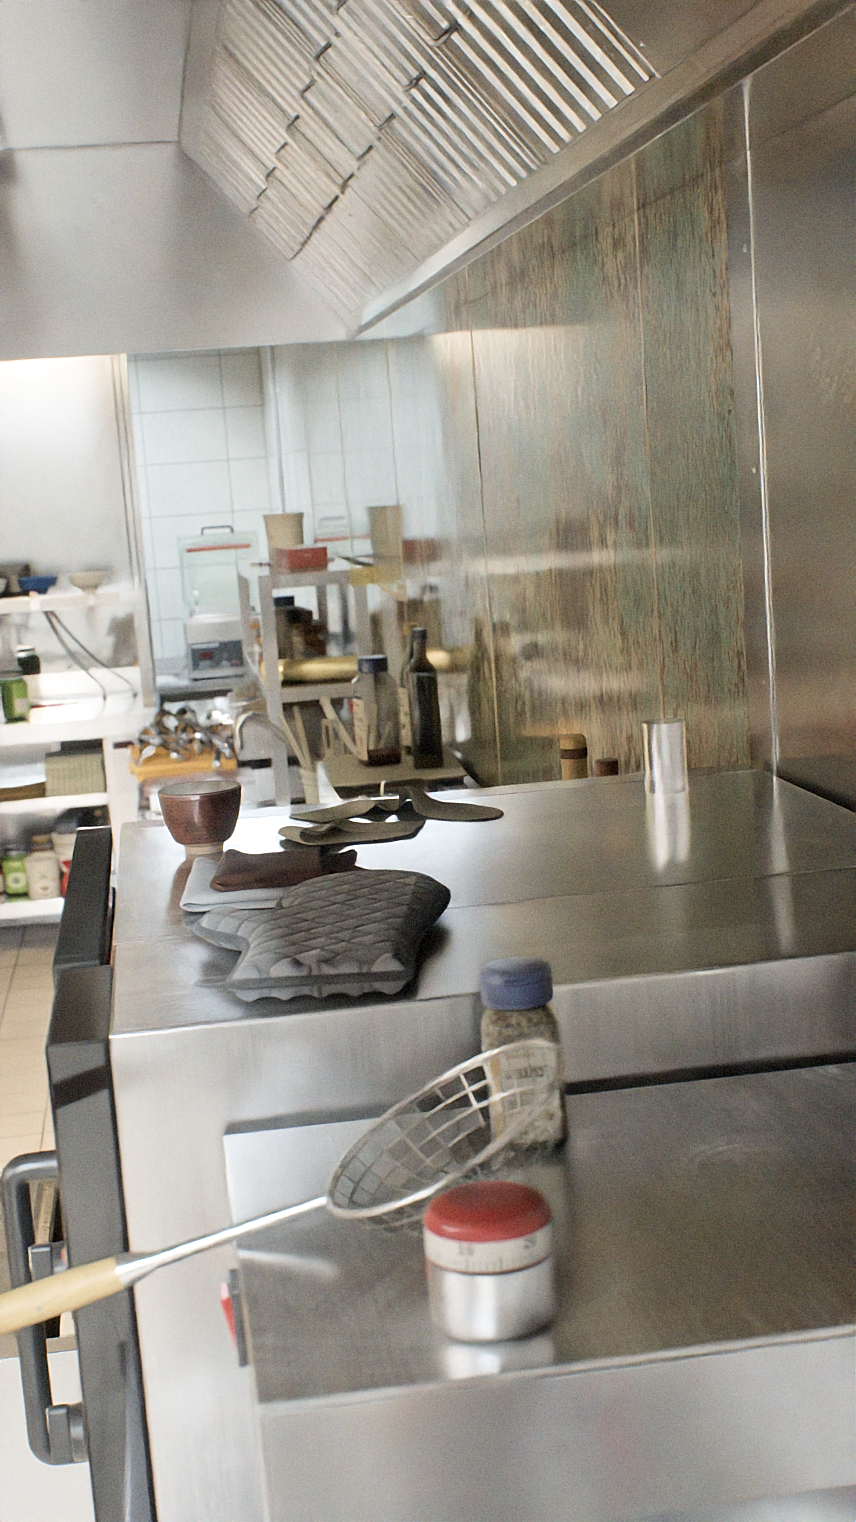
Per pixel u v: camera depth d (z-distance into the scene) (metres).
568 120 1.987
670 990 1.279
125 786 7.328
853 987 1.298
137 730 7.284
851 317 1.689
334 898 1.443
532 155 2.179
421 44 2.186
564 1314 0.942
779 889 1.489
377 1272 1.007
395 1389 0.881
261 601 5.442
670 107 1.735
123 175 4.170
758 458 1.968
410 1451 0.886
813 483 1.823
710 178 2.050
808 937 1.341
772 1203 1.060
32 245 4.164
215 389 9.402
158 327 4.227
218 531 9.502
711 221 2.060
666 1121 1.201
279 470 8.394
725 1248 1.006
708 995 1.284
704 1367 0.901
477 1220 0.913
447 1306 0.923
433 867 1.661
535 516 3.130
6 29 3.057
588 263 2.618
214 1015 1.253
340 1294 0.984
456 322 3.705
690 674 2.305
